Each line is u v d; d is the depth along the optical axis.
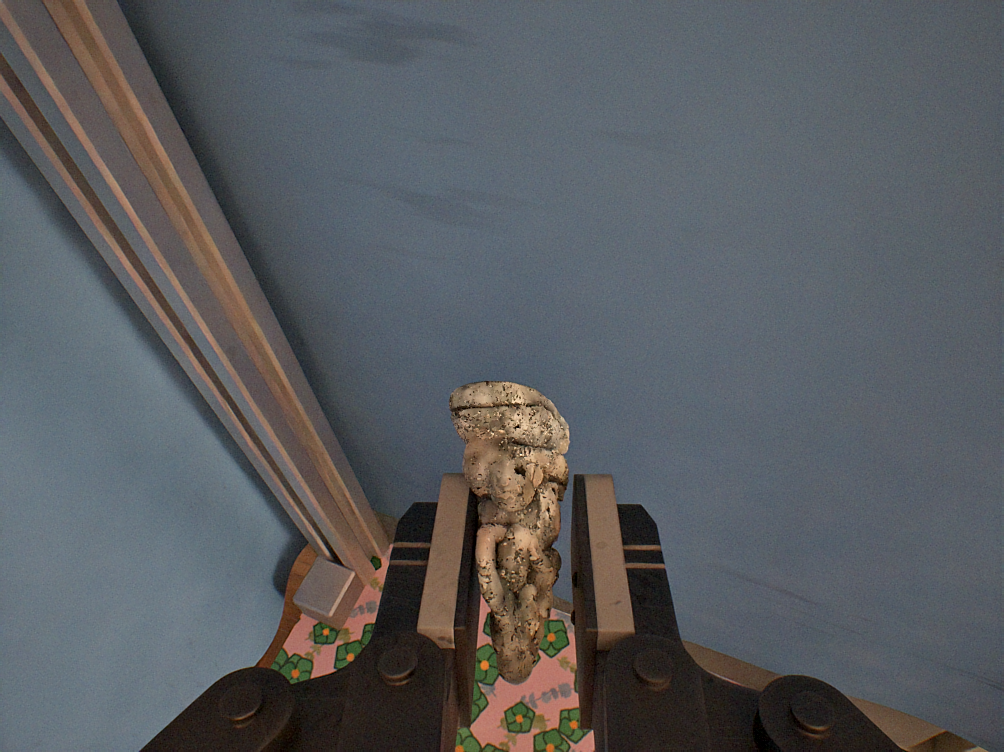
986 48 0.133
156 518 0.321
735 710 0.096
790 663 0.399
